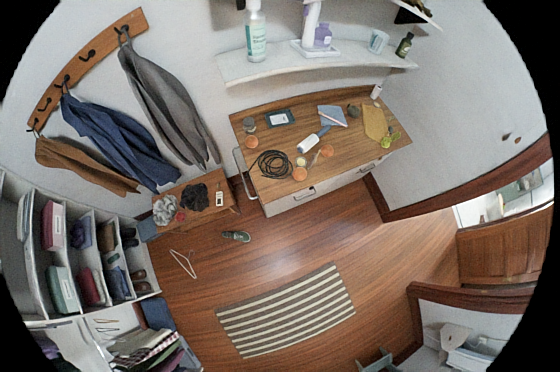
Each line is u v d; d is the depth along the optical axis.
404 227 1.506
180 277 1.368
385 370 0.840
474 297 0.410
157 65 0.357
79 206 0.713
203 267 1.409
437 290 0.868
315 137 0.770
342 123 0.848
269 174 0.765
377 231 1.505
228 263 1.428
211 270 1.403
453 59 0.327
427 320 0.899
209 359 1.074
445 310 0.684
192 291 1.329
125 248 1.273
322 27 0.377
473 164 0.475
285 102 0.853
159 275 1.359
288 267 1.420
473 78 0.271
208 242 1.484
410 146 0.944
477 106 0.329
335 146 0.813
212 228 1.525
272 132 0.835
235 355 1.113
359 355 1.062
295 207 1.589
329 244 1.480
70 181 0.525
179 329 1.179
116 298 0.848
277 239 1.499
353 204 1.595
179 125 0.554
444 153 0.674
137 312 1.080
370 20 0.425
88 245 0.709
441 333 0.554
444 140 0.644
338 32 0.497
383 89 0.952
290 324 1.240
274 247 1.477
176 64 0.434
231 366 1.057
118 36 0.192
